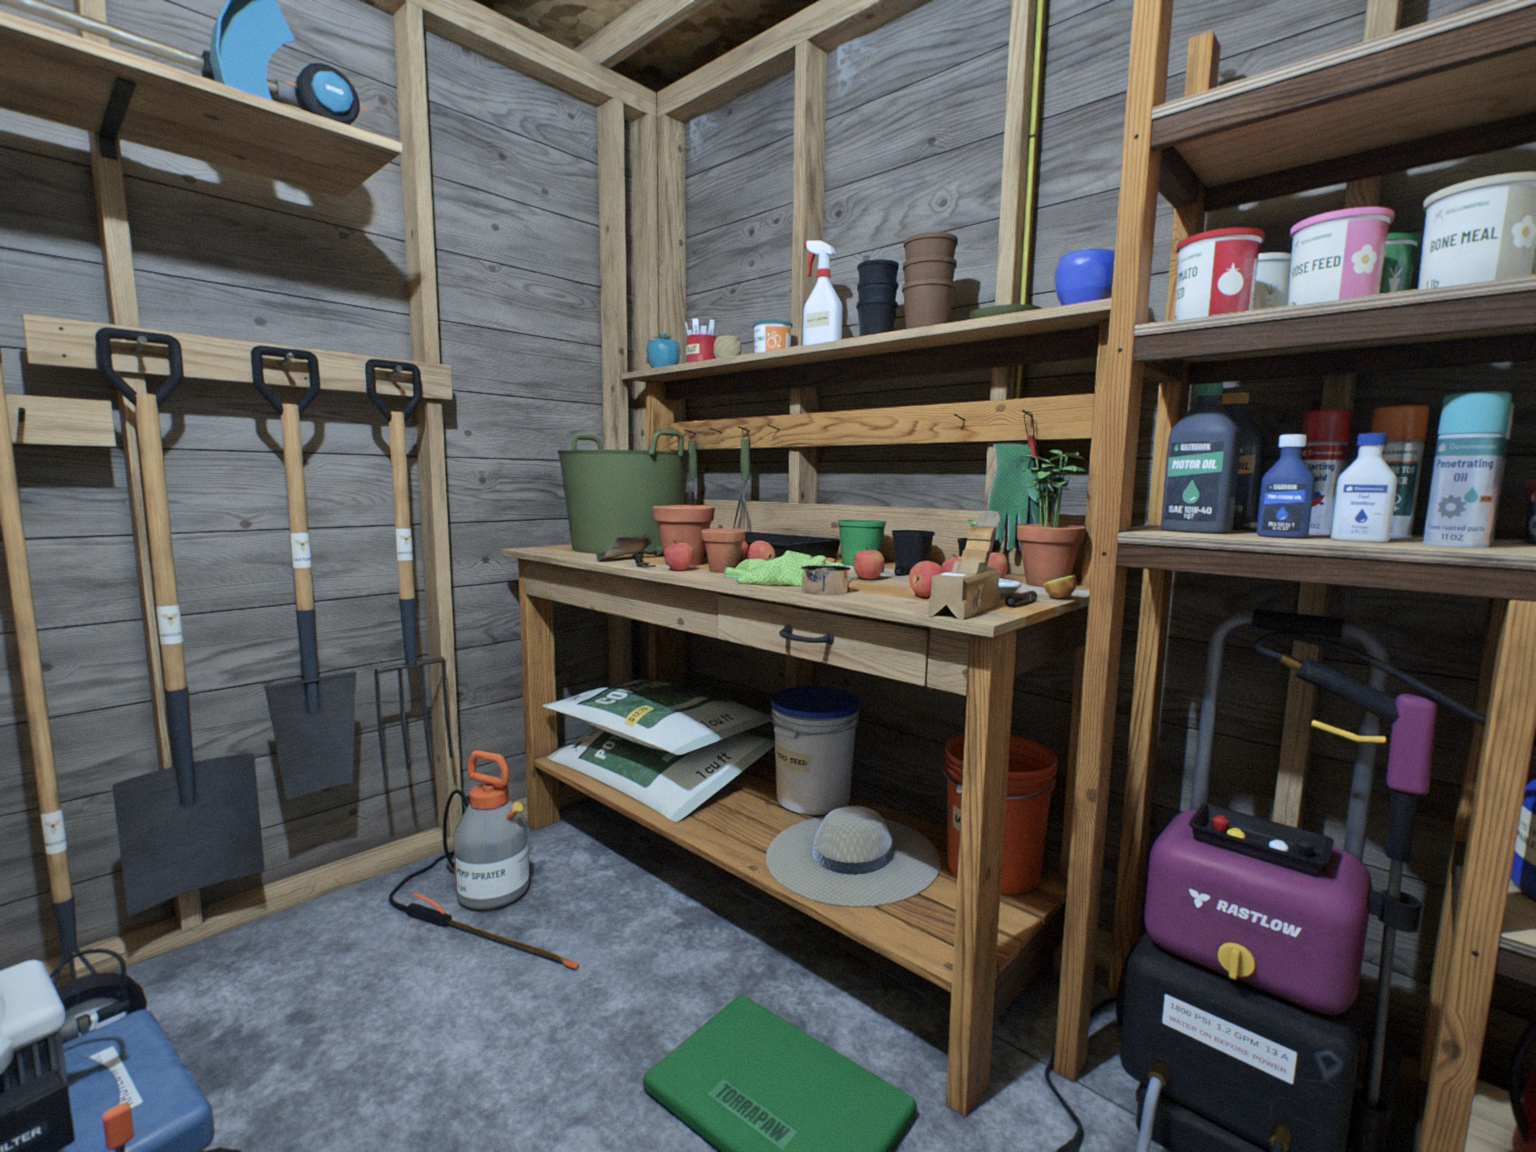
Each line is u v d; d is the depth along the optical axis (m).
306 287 1.749
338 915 1.755
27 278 1.409
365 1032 1.388
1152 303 1.483
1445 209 0.905
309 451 1.789
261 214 1.669
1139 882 1.481
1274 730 1.408
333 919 1.739
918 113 1.798
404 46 1.794
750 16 2.069
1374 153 1.150
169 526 1.488
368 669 1.943
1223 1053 1.098
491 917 1.754
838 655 1.304
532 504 2.244
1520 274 0.873
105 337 1.388
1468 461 0.932
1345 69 0.915
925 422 1.745
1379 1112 1.062
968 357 1.634
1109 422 1.143
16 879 1.485
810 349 1.774
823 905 1.431
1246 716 1.438
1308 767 1.363
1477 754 1.103
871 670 1.256
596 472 1.920
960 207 1.746
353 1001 1.470
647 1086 1.247
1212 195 1.303
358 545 1.893
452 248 1.989
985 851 1.163
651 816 1.798
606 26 2.118
